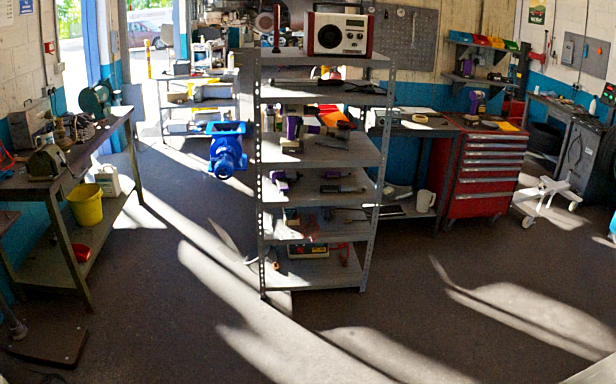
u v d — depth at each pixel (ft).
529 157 14.235
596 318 5.692
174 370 5.323
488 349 5.584
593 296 6.323
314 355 5.780
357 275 7.234
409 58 8.461
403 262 8.078
